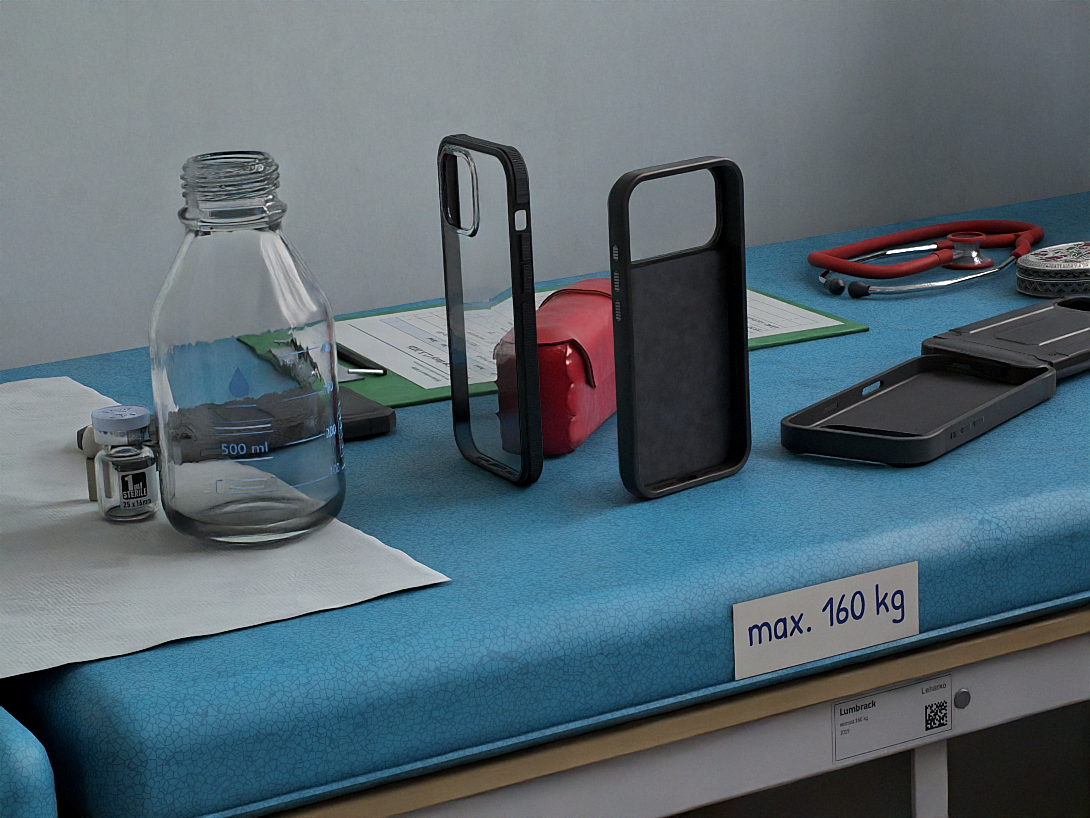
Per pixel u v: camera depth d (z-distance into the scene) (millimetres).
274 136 1743
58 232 1683
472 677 1125
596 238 1878
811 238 1901
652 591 1175
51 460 1413
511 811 1172
